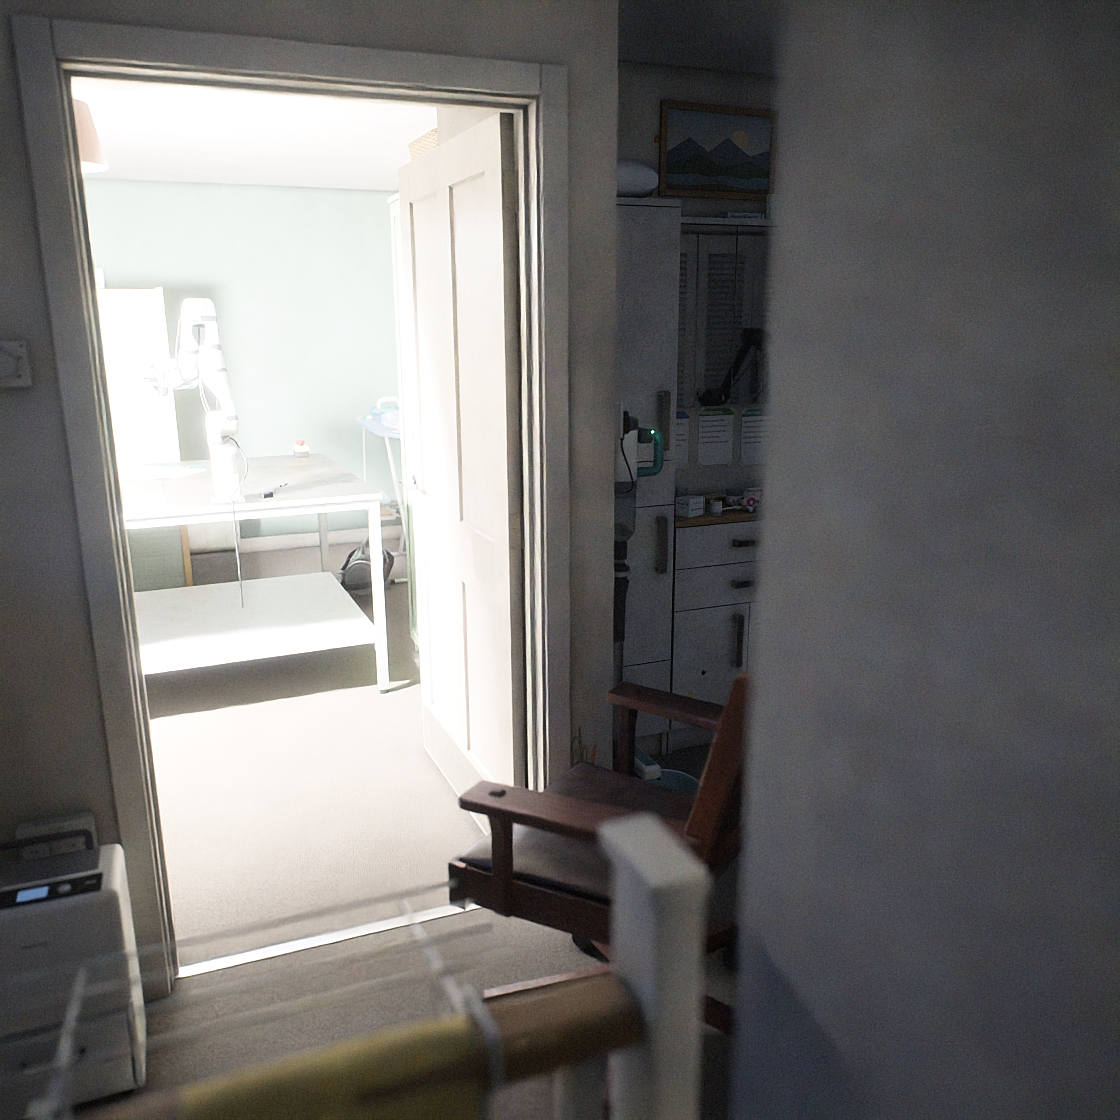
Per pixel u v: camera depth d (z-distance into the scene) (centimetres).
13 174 178.7
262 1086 74.1
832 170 57.1
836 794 62.7
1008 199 45.5
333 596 463.9
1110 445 41.8
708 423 358.7
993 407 47.6
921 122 50.2
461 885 195.5
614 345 230.6
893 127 52.1
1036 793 47.4
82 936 182.5
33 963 180.3
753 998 75.4
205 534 506.1
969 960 52.9
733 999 222.4
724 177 338.2
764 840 71.5
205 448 626.8
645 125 324.0
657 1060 83.5
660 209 296.3
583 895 184.9
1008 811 49.2
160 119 402.4
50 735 203.5
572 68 212.0
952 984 54.3
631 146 323.9
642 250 297.2
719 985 227.1
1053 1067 48.1
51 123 177.7
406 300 309.9
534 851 195.7
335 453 658.4
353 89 199.5
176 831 296.9
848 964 63.3
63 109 179.2
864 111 54.0
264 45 187.6
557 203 216.0
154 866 216.7
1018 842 48.8
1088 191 41.6
